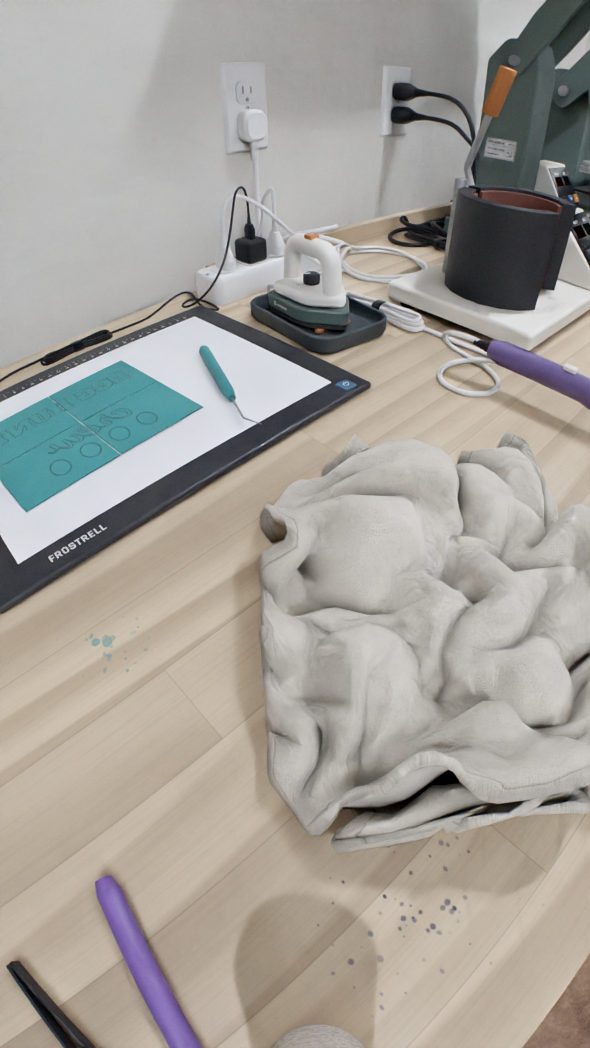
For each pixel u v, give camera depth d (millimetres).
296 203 684
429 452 282
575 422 413
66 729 238
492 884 183
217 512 345
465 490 292
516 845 194
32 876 187
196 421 406
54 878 187
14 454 382
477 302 515
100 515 334
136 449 383
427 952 166
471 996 152
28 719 241
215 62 480
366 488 286
